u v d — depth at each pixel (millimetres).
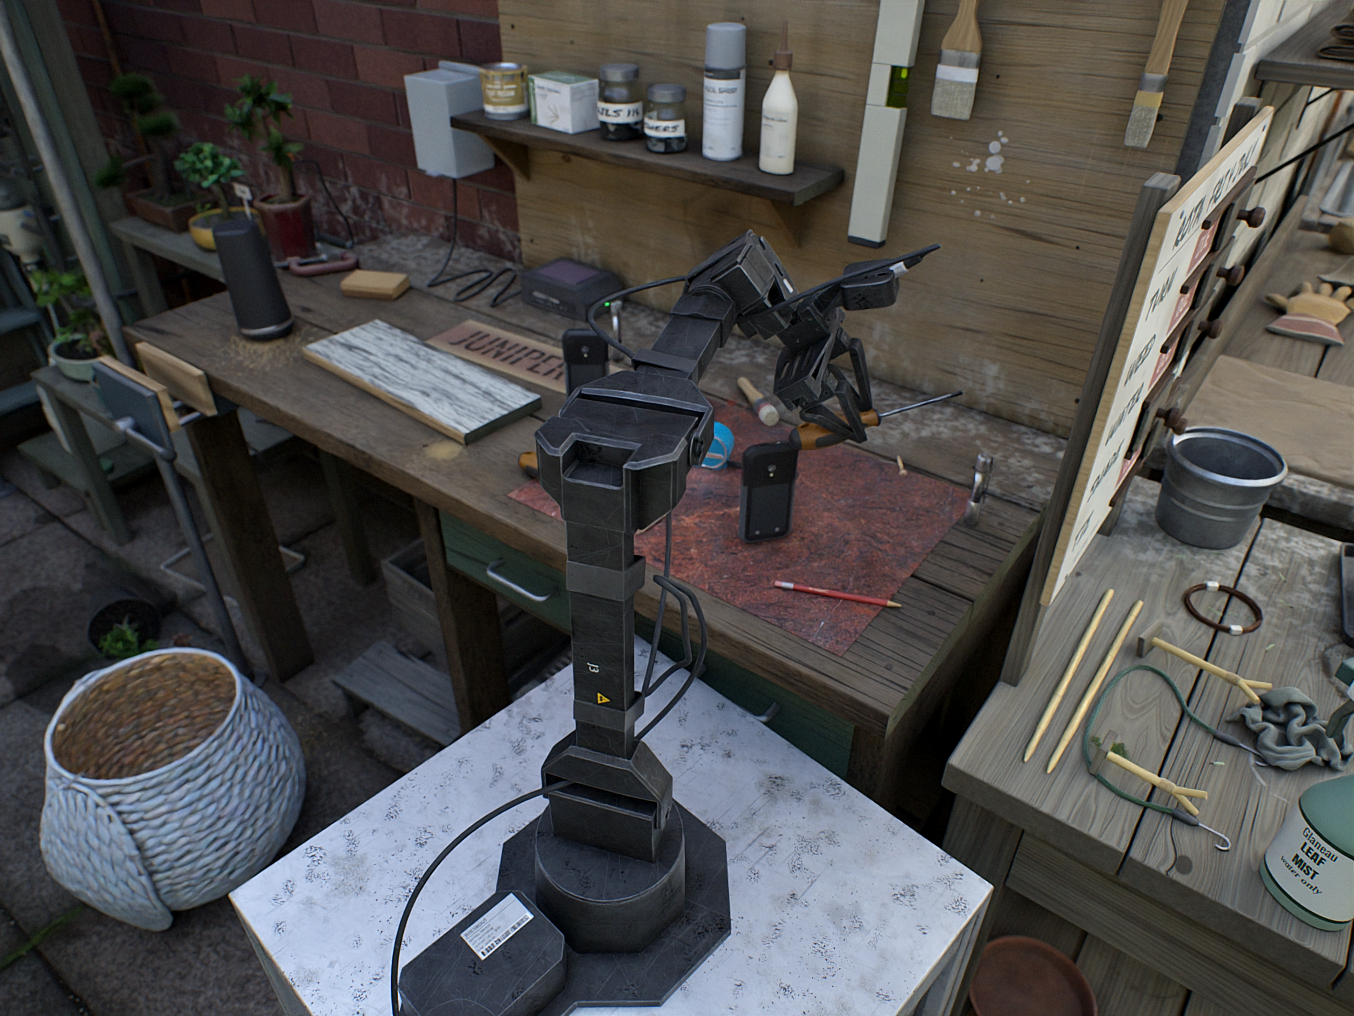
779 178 1256
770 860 849
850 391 884
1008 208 1188
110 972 1547
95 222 2232
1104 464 830
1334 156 2290
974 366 1318
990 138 1161
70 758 1620
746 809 894
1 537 2507
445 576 1368
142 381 1416
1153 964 889
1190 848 810
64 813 1427
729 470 1218
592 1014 738
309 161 1919
